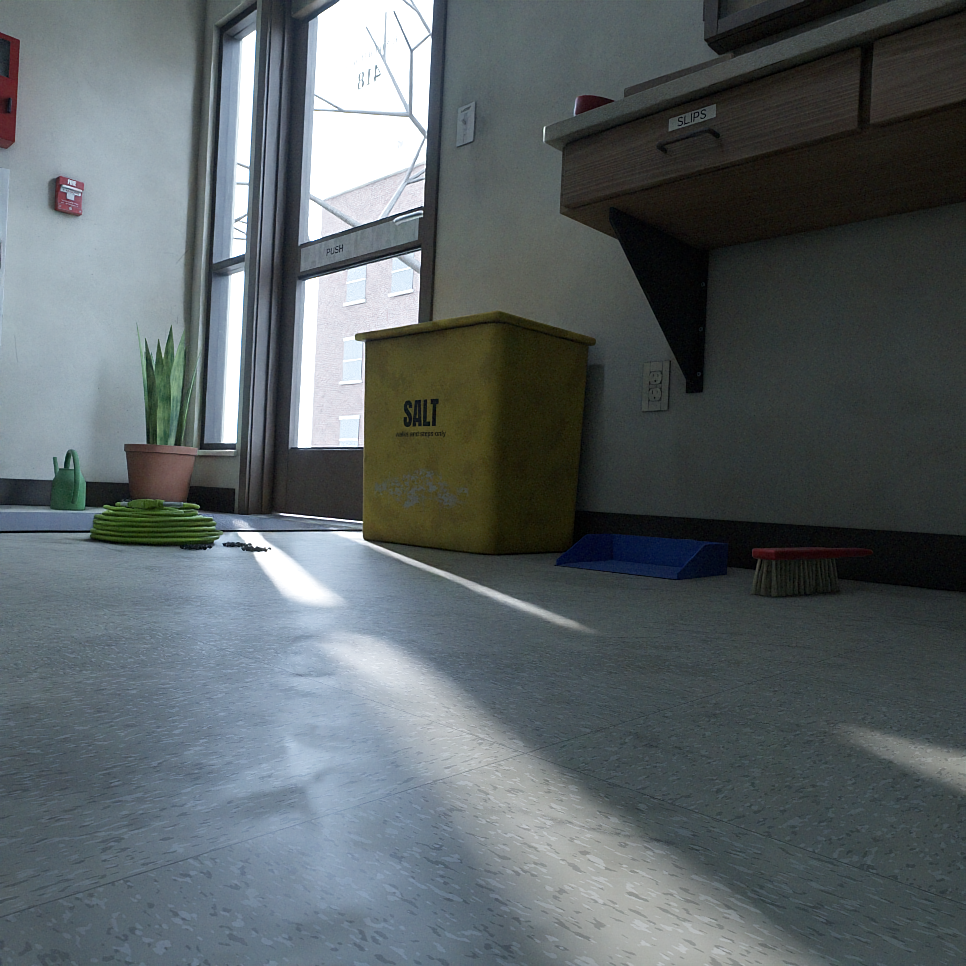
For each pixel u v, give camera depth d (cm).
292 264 312.7
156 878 27.9
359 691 54.3
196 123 348.6
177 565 125.4
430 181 242.0
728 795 38.3
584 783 39.0
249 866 29.1
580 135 153.9
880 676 67.1
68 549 142.7
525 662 66.1
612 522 193.3
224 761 39.7
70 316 314.2
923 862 32.0
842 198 144.7
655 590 122.0
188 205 347.2
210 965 23.1
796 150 126.5
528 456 180.0
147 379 315.1
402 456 191.8
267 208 312.4
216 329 346.1
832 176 135.3
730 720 51.5
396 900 27.2
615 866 30.4
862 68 119.1
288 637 71.9
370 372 200.6
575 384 190.8
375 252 276.9
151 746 41.4
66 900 26.2
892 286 151.8
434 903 27.1
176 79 341.6
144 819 32.6
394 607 92.6
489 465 172.8
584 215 159.8
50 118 306.8
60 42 308.4
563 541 190.9
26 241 302.2
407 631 77.7
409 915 26.3
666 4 188.3
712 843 32.9
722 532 173.6
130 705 48.5
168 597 92.1
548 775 39.9
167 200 340.4
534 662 66.2
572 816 34.9
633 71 194.1
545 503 185.3
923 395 147.5
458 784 38.1
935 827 35.6
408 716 49.0
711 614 99.1
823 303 160.7
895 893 29.3
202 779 37.2
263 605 89.5
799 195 144.3
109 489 326.7
